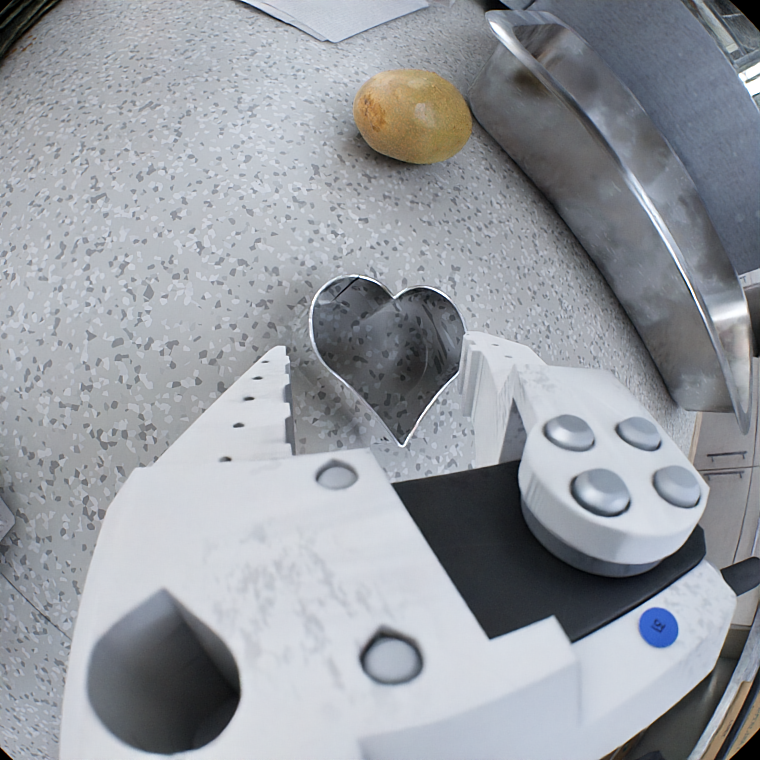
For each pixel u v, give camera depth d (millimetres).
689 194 229
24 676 69
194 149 129
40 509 90
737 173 210
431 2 223
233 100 138
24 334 95
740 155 195
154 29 124
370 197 158
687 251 265
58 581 88
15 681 66
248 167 137
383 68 178
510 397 59
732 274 244
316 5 163
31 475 91
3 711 57
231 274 129
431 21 213
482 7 261
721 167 220
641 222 168
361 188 157
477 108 184
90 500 99
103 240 111
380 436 125
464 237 176
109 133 113
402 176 167
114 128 114
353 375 143
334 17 168
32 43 91
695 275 273
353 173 157
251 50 146
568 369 56
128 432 108
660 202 254
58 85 102
